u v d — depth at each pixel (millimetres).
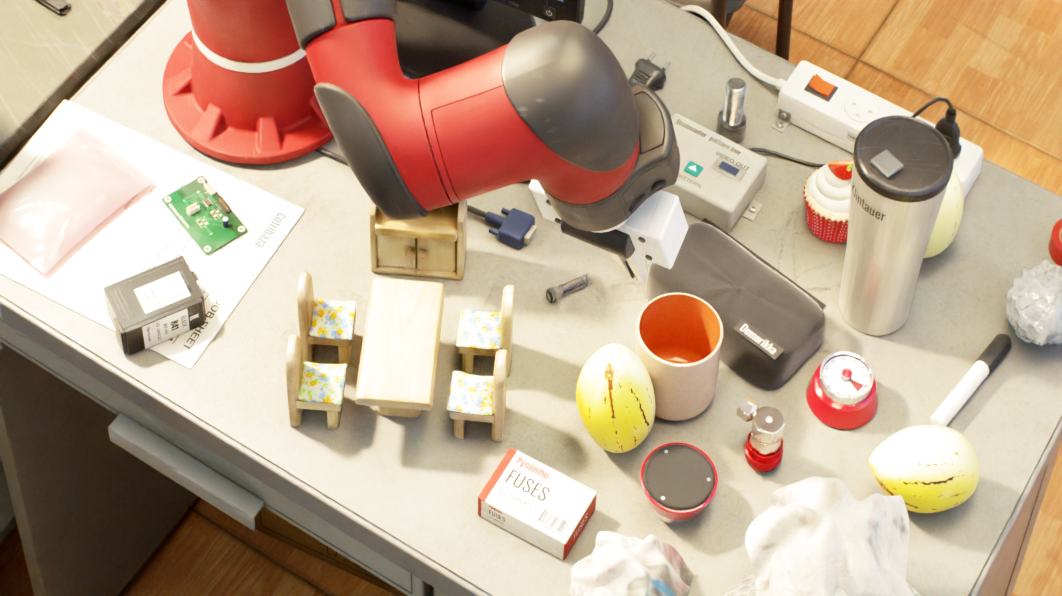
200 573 2808
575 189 1582
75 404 2433
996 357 2057
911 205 1946
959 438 1935
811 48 3419
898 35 3443
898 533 1858
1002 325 2101
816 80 2238
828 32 3442
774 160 2224
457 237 2075
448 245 2088
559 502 1933
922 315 2106
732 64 2306
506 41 2298
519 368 2055
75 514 2532
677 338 2053
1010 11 3486
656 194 1677
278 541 2841
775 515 1832
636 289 2117
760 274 2079
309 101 2212
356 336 2073
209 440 2014
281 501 2061
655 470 1944
